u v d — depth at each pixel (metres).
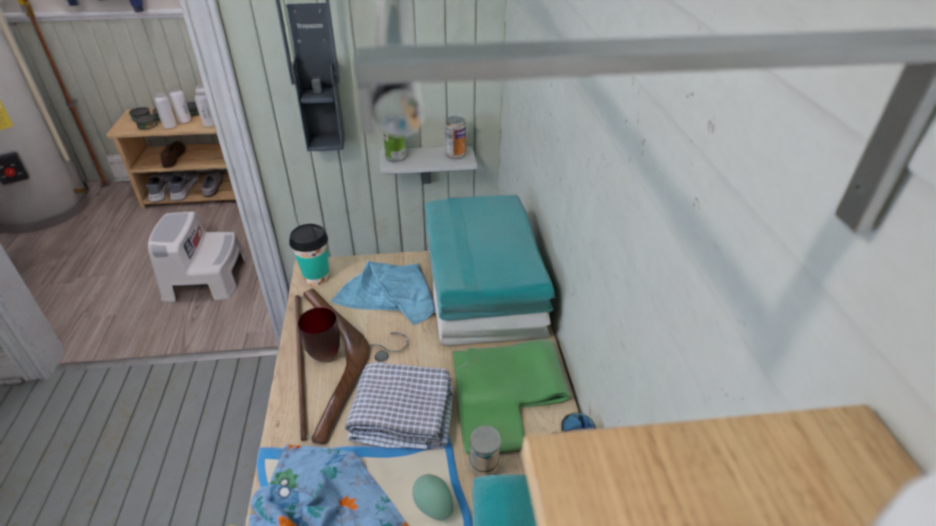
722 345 0.601
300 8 1.611
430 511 0.933
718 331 0.608
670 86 0.672
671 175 0.689
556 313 1.307
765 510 0.339
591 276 1.033
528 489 0.940
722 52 0.300
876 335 0.392
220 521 1.889
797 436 0.378
